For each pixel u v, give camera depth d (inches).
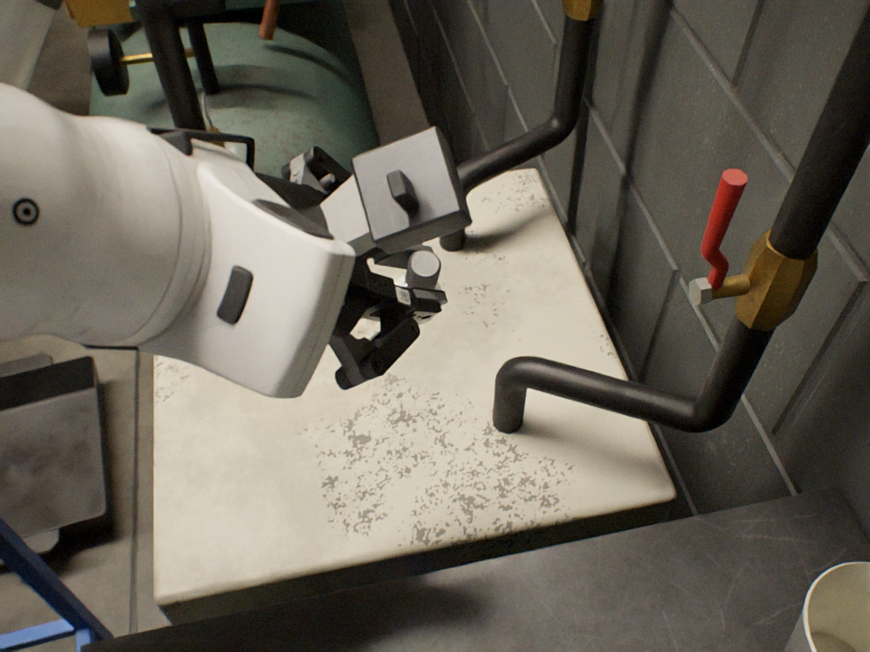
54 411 64.23
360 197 14.22
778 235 18.16
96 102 53.49
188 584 24.53
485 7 53.99
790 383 25.02
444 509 26.10
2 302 9.98
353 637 20.50
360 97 56.87
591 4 28.17
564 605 21.05
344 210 14.57
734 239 26.89
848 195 20.76
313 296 11.76
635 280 36.04
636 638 20.54
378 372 16.30
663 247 32.62
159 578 24.66
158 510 26.04
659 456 27.41
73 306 10.99
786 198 17.61
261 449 27.40
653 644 20.46
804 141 22.18
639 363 37.25
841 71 15.17
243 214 11.91
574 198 42.51
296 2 52.23
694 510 34.09
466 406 28.52
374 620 20.77
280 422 28.02
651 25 30.30
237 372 12.18
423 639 20.49
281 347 11.92
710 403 23.15
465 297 31.61
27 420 63.70
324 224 14.78
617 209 36.74
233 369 12.19
